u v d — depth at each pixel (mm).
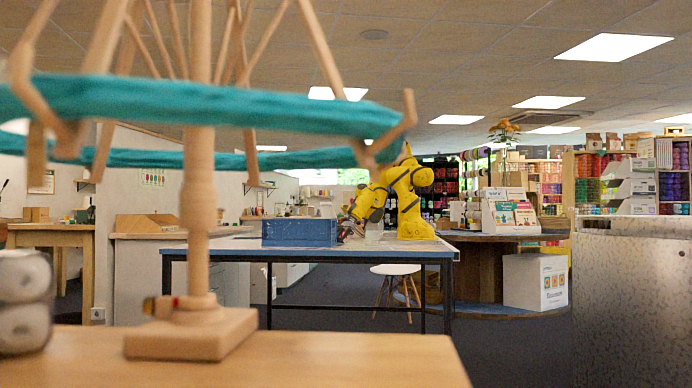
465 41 3689
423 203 9143
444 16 3208
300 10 454
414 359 486
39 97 297
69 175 6472
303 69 4439
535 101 5718
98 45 362
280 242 2318
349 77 4710
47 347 527
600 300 2411
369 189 2625
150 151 717
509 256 4790
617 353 2309
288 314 4675
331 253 2128
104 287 3096
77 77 310
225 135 8489
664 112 6384
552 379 2908
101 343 543
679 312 2043
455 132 8125
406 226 2579
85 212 3238
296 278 6231
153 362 476
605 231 2423
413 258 2102
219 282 3612
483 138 8821
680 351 2037
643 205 5586
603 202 6838
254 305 5104
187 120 335
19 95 285
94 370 453
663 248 2104
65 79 311
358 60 4167
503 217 4832
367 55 4030
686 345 2017
